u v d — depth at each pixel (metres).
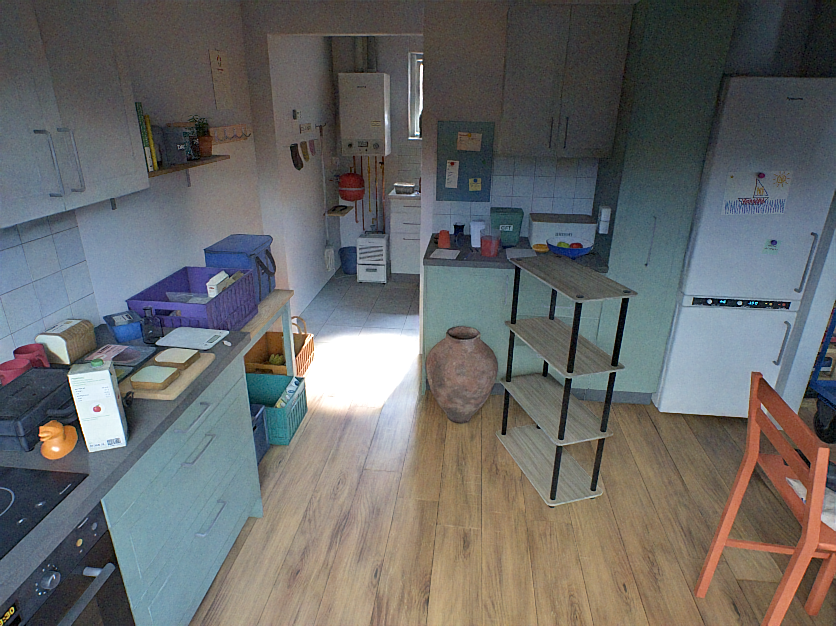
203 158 2.537
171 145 2.290
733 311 2.849
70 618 1.130
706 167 2.656
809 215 2.625
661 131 2.624
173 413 1.522
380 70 5.130
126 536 1.399
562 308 3.028
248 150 3.363
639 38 2.535
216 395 1.865
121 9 2.120
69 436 1.337
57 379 1.468
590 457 2.784
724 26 2.430
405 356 3.847
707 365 2.981
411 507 2.431
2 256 1.632
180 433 1.640
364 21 3.105
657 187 2.725
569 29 2.715
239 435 2.074
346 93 4.931
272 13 3.143
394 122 5.297
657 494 2.528
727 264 2.759
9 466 1.282
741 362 2.952
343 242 5.830
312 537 2.259
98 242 2.058
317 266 4.997
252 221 3.479
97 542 1.288
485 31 3.055
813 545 1.411
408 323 4.410
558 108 2.860
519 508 2.432
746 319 2.857
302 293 4.592
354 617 1.914
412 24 3.083
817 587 1.898
